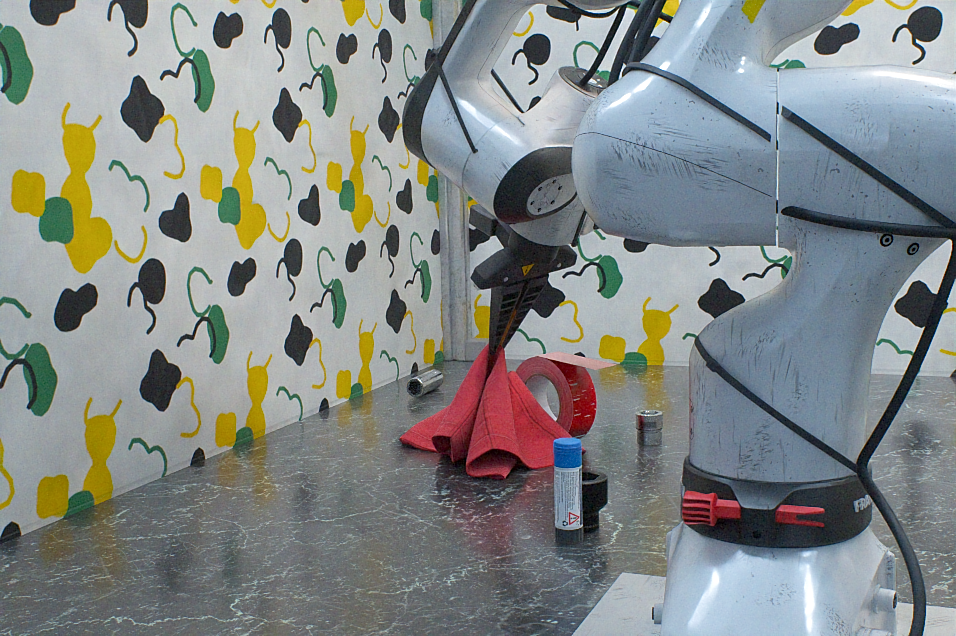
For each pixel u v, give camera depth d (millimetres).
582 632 849
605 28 1923
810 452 709
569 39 1948
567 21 1945
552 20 1955
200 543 1106
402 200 1904
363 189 1779
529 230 1234
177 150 1357
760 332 709
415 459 1393
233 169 1462
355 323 1767
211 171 1419
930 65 1748
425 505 1206
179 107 1358
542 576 993
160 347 1337
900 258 693
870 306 702
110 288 1256
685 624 688
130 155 1281
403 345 1921
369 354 1811
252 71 1495
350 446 1466
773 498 702
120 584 1003
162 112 1330
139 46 1290
